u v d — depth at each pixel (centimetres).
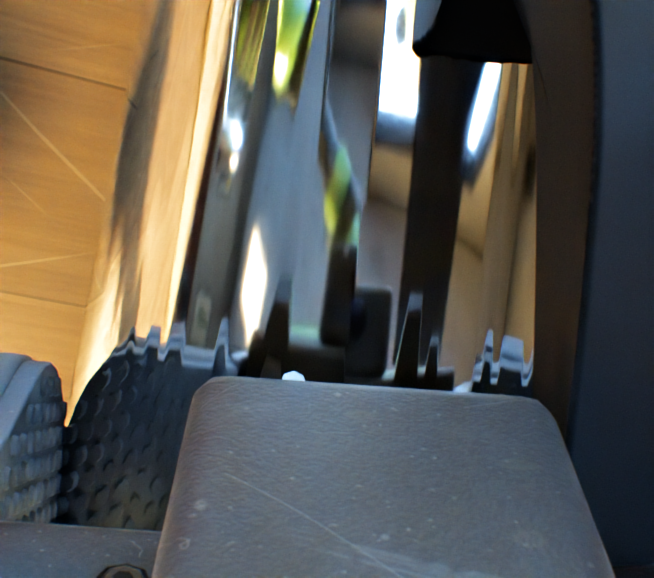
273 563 7.6
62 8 20.3
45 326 22.2
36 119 20.8
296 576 7.5
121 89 21.1
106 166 21.5
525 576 7.7
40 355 22.3
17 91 20.5
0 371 16.0
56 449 17.8
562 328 10.9
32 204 21.3
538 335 11.3
